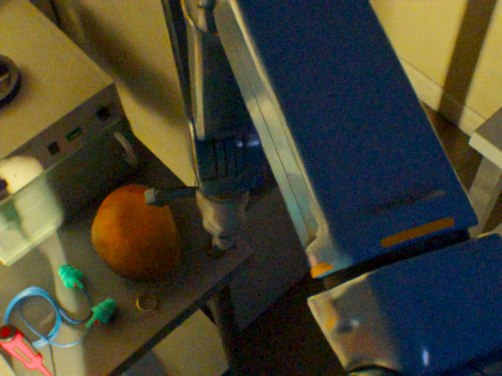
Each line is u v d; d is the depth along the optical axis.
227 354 1.507
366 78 0.374
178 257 1.059
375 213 0.342
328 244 0.349
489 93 2.053
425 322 0.321
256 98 0.406
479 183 1.286
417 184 0.353
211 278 1.092
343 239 0.342
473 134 1.157
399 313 0.322
